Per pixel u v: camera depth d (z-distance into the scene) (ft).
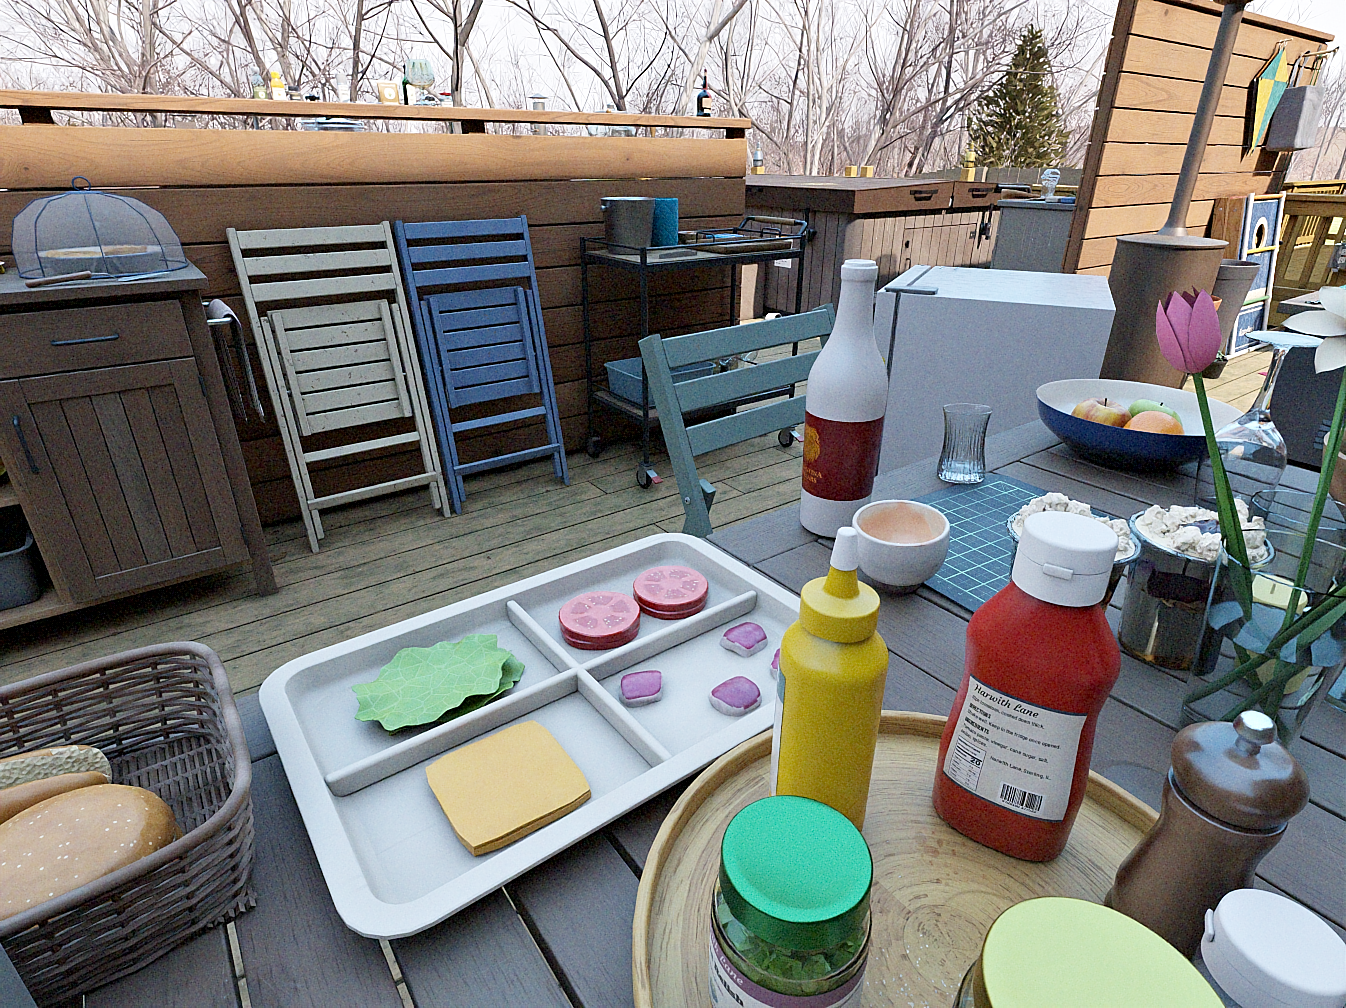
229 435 6.126
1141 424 3.158
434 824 1.494
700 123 9.217
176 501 6.019
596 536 7.842
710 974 1.045
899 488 3.051
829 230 16.212
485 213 8.098
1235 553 1.618
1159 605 1.926
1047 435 3.637
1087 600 1.117
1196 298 1.539
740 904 0.917
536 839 1.372
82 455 5.544
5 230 5.905
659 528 8.019
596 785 1.588
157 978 1.229
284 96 13.374
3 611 5.759
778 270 17.763
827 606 1.145
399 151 7.385
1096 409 3.321
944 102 65.363
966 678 1.288
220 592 6.816
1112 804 1.420
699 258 8.284
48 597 5.942
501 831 1.430
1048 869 1.308
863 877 0.932
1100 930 0.837
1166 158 12.633
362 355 7.572
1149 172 12.454
